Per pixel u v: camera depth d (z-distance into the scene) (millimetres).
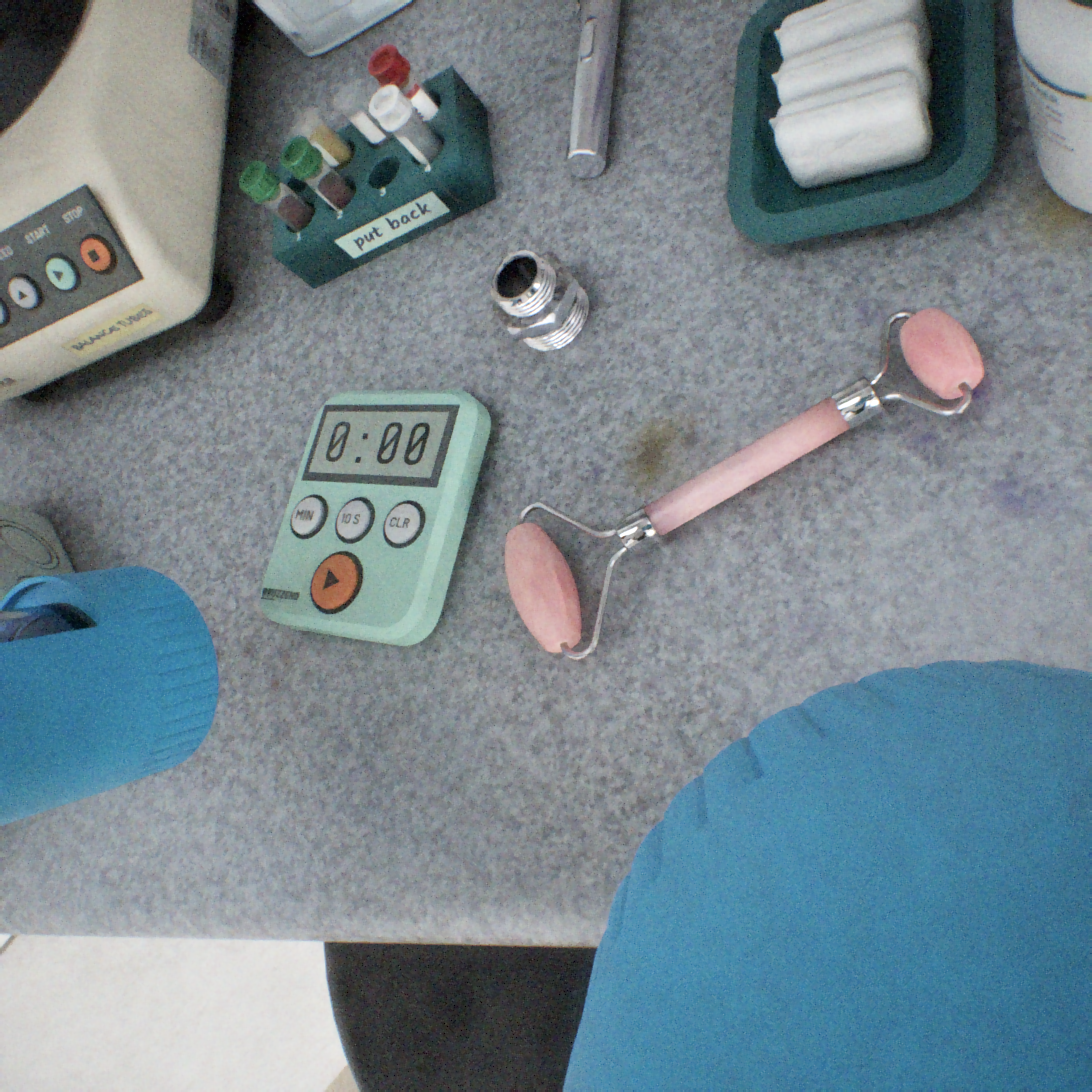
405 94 379
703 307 328
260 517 397
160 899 357
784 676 275
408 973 630
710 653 288
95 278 406
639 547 298
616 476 323
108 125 397
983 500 265
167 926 356
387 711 336
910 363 274
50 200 400
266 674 368
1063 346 268
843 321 302
